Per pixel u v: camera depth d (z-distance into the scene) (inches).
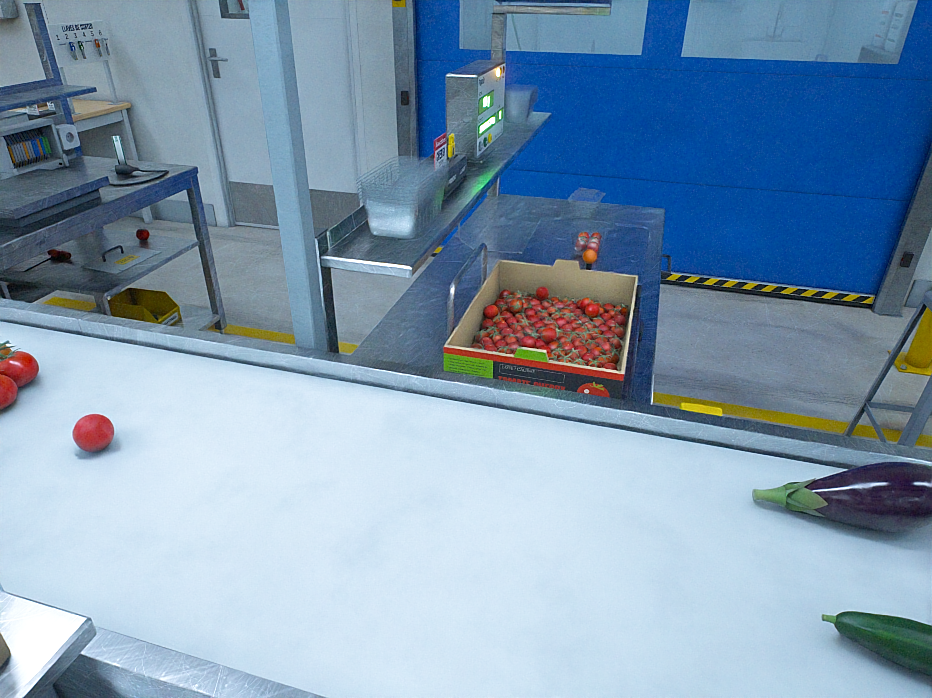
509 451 35.78
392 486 33.34
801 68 114.04
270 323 123.61
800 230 126.32
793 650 25.36
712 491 33.08
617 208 84.55
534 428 37.58
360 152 148.22
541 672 24.55
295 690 22.68
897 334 120.48
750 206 126.85
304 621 26.44
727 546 29.93
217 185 163.65
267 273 143.86
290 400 39.95
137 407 39.28
